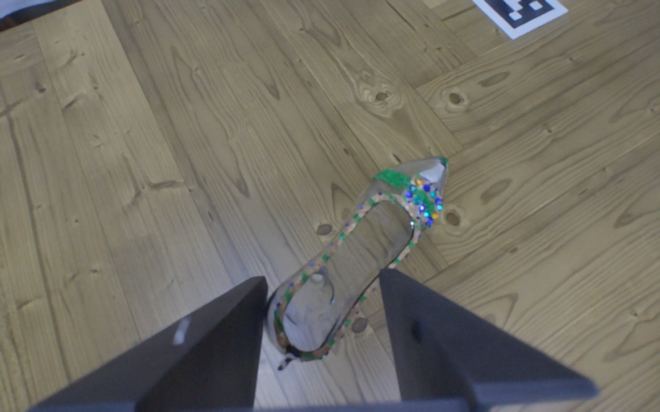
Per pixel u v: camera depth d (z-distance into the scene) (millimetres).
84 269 279
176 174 309
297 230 286
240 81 346
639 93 327
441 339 65
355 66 349
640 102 323
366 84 340
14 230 293
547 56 347
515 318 256
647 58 342
